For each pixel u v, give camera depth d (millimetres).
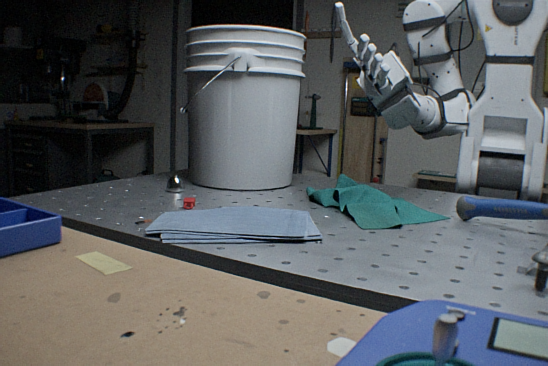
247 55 959
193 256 606
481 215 795
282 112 1036
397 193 1082
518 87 1034
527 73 1016
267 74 992
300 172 2920
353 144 2703
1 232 373
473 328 200
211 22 7344
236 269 575
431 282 513
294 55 1033
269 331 280
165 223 683
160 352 248
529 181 1054
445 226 777
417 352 176
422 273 543
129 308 301
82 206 817
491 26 1028
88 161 2910
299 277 530
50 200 853
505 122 1088
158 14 3366
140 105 3573
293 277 534
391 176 2628
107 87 3748
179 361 240
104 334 263
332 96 2750
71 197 889
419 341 189
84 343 251
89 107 3256
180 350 252
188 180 1149
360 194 882
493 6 1006
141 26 3470
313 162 2871
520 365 167
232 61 955
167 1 3307
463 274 540
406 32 1132
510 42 1017
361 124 2662
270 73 995
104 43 3709
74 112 3262
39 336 253
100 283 340
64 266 370
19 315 276
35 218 453
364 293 493
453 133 1123
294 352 256
